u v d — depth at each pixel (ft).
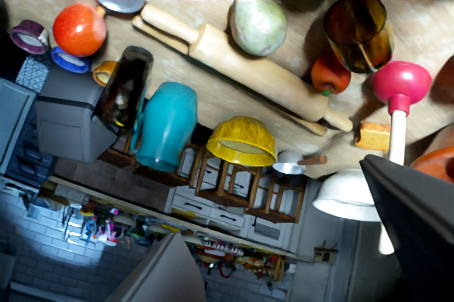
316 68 1.704
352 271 9.750
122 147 8.640
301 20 1.574
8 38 5.776
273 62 1.880
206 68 2.177
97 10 1.719
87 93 5.518
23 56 6.920
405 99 1.685
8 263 10.607
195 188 9.534
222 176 8.549
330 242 10.128
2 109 10.415
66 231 12.413
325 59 1.688
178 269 0.214
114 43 2.121
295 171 3.286
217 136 2.603
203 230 8.397
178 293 0.201
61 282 12.244
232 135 2.543
